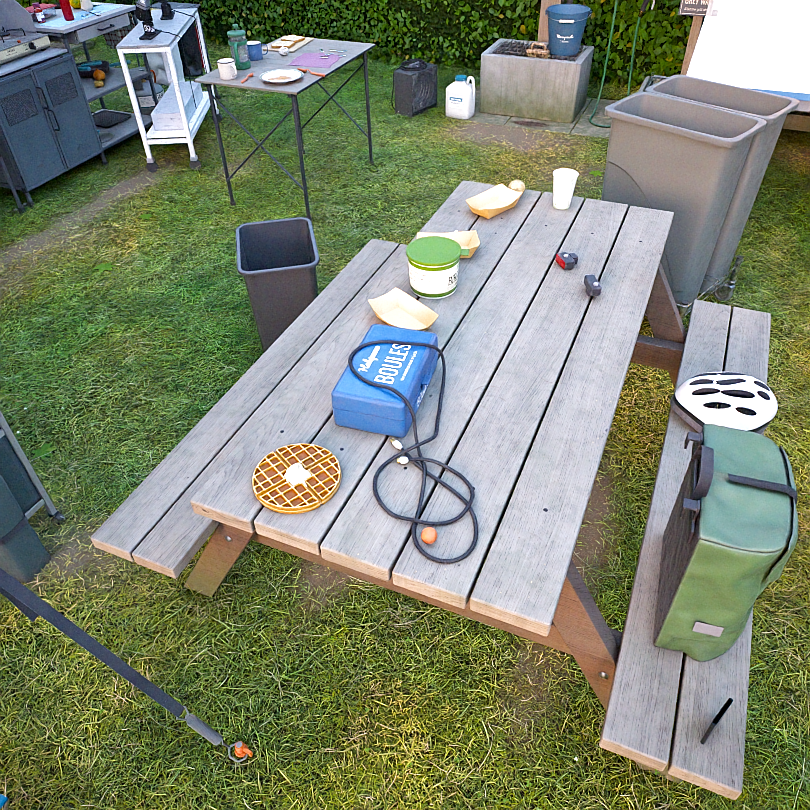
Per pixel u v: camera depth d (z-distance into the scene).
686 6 4.514
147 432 2.568
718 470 1.284
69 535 2.215
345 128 4.835
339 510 1.320
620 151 2.585
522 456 1.409
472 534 1.263
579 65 4.559
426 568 1.210
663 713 1.309
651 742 1.270
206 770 1.669
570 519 1.284
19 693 1.825
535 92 4.775
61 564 2.130
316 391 1.578
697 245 2.574
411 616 1.955
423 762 1.671
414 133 4.744
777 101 2.592
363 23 5.700
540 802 1.599
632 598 1.497
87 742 1.726
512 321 1.766
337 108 5.158
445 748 1.694
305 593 2.027
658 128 2.419
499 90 4.864
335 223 3.776
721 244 2.799
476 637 1.910
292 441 1.458
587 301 1.829
